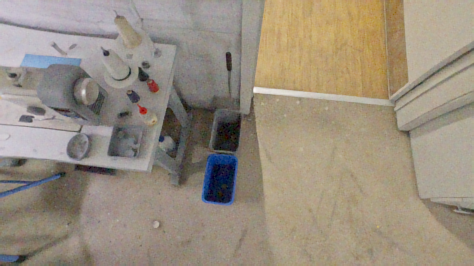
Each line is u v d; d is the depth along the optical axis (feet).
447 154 4.709
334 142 5.707
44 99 2.546
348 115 5.944
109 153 3.076
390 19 6.612
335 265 4.822
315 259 4.860
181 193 5.316
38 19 3.728
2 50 3.655
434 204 5.226
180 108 4.863
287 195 5.294
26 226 5.118
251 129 5.826
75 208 5.213
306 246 4.943
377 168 5.490
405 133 5.777
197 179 5.419
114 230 5.059
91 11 3.405
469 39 4.187
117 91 3.428
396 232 5.030
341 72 6.364
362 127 5.834
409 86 5.390
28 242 5.021
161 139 4.945
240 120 5.117
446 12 4.758
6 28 3.788
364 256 4.876
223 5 3.048
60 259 4.897
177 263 4.844
